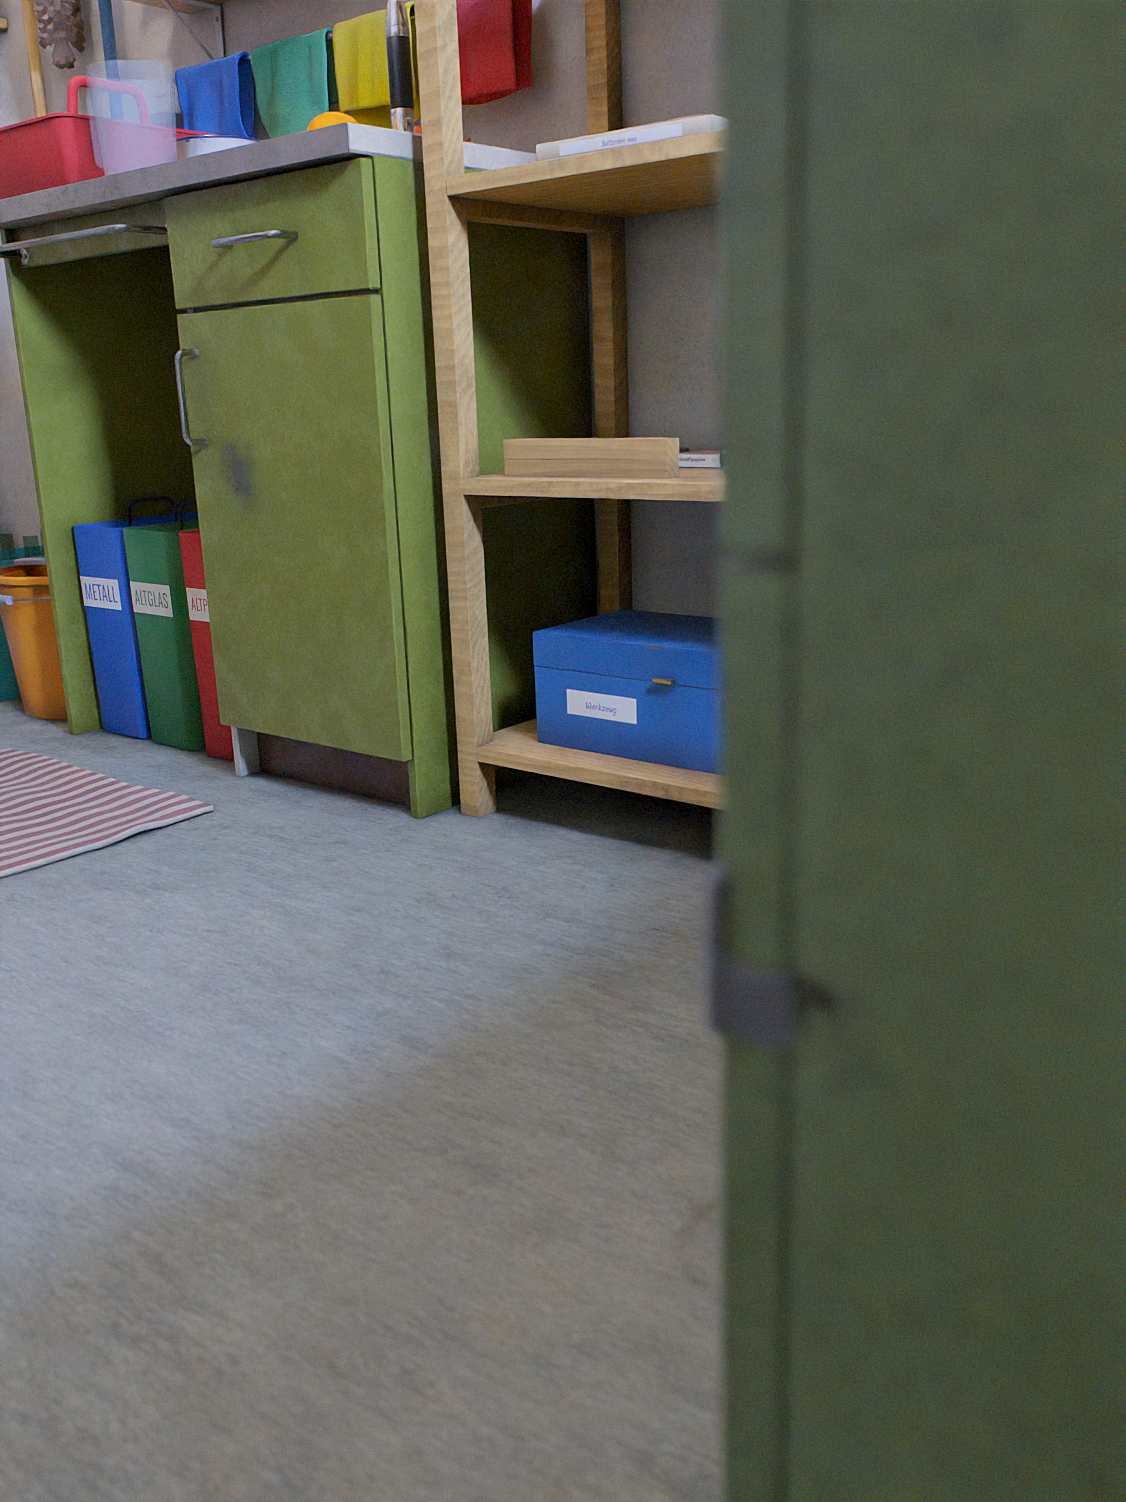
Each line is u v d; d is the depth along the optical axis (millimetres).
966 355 232
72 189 1866
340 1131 1030
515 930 1399
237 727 1952
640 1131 1015
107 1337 812
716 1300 825
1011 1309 271
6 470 3006
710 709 1564
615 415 1875
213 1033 1197
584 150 1454
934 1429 290
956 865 255
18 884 1588
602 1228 900
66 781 1981
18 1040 1197
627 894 1487
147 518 2334
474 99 1887
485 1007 1228
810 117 240
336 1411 746
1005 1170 264
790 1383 314
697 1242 881
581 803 1817
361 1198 943
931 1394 288
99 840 1703
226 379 1783
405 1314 823
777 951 289
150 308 2287
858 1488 308
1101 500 223
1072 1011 247
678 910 1437
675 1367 770
